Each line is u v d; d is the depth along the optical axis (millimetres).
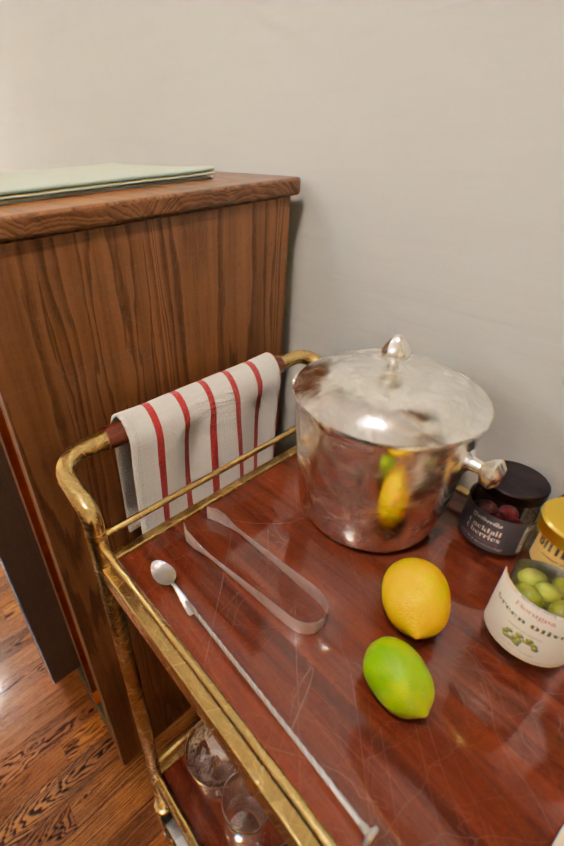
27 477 560
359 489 429
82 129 1091
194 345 636
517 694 368
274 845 725
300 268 716
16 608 1367
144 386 609
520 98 432
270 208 621
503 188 466
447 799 314
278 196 615
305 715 359
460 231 512
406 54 492
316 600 445
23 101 1294
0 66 1330
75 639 935
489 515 456
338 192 615
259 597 439
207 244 579
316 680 381
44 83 1157
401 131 523
